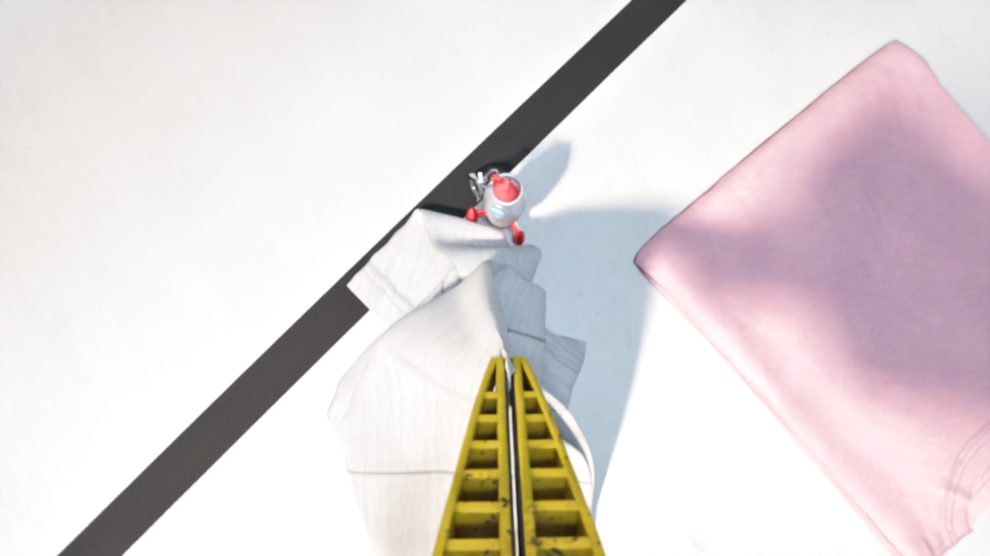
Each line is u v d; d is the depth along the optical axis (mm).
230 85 364
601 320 353
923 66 371
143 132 356
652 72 381
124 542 317
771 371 339
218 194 352
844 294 352
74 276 339
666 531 335
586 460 292
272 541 322
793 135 361
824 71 389
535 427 175
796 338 349
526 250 338
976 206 370
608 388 346
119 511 320
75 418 327
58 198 346
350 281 347
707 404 348
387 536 311
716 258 348
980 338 345
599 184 367
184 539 320
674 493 339
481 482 155
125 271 342
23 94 356
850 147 364
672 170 371
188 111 360
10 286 336
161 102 360
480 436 177
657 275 348
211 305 341
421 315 287
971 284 356
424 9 380
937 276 357
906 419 343
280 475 328
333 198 356
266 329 341
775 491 342
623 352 350
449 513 143
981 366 344
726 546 335
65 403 328
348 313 345
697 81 382
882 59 372
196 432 329
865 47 394
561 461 160
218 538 321
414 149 364
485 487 156
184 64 364
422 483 319
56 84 358
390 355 306
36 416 325
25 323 333
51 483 320
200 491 324
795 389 341
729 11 392
